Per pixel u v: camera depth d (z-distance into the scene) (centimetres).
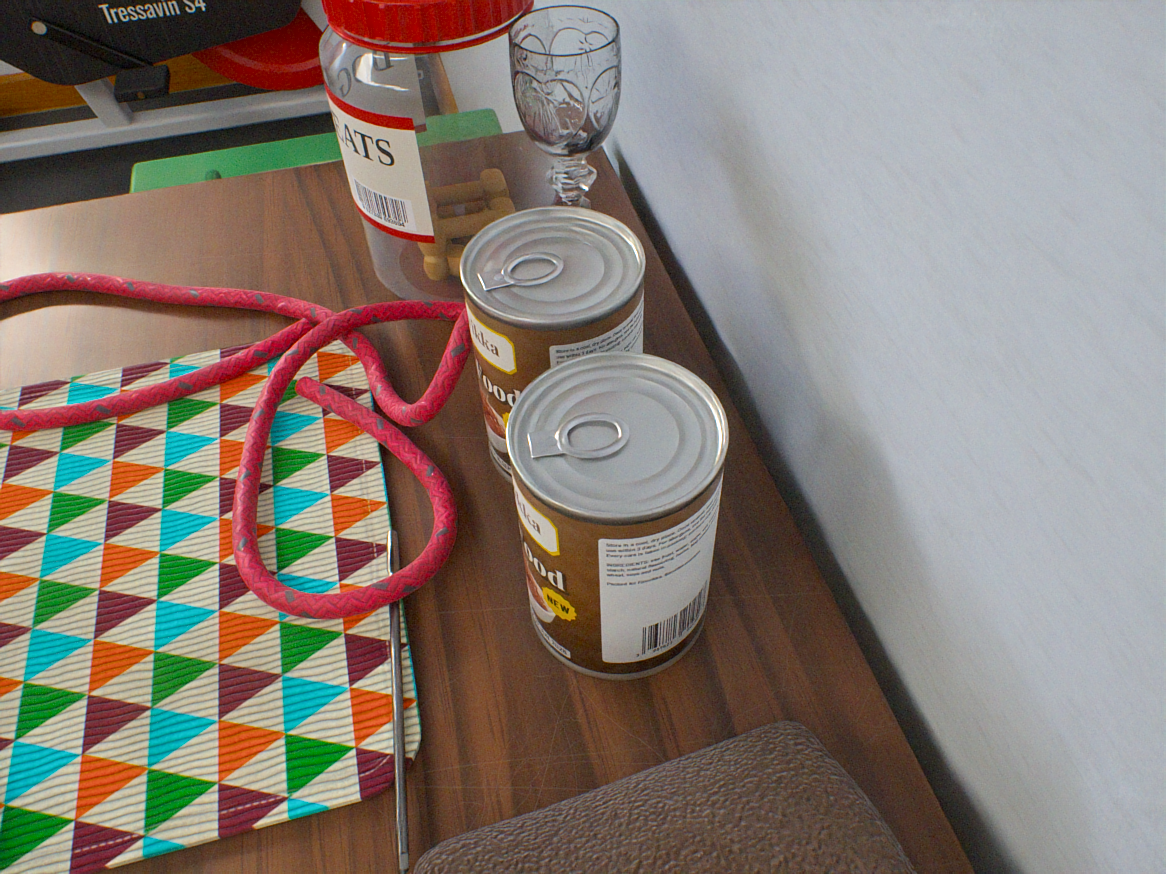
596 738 35.5
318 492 43.4
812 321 39.9
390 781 34.2
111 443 45.7
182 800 33.9
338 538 41.6
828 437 40.9
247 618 38.9
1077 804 28.3
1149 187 20.6
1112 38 20.8
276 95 190.3
